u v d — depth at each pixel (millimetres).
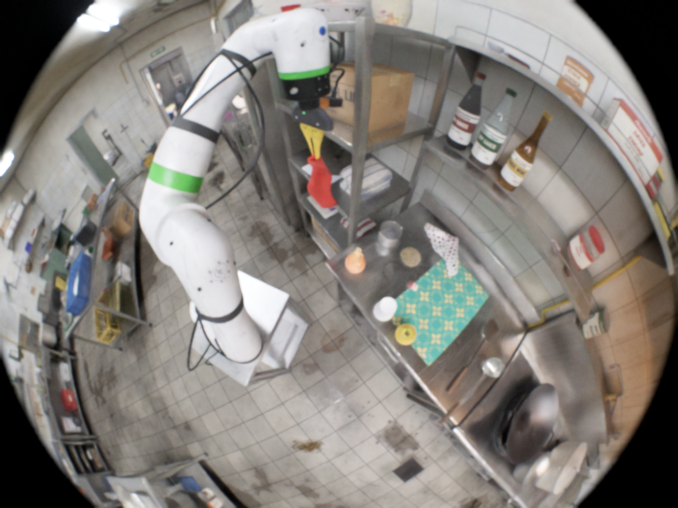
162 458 753
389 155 1034
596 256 279
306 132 437
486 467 371
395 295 783
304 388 1273
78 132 1133
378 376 1302
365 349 1403
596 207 237
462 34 291
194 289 254
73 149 1105
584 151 207
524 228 405
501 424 463
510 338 650
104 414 765
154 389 1140
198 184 326
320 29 191
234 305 333
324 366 1352
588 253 263
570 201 332
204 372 1291
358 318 1324
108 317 1083
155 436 876
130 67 1094
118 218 1586
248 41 210
